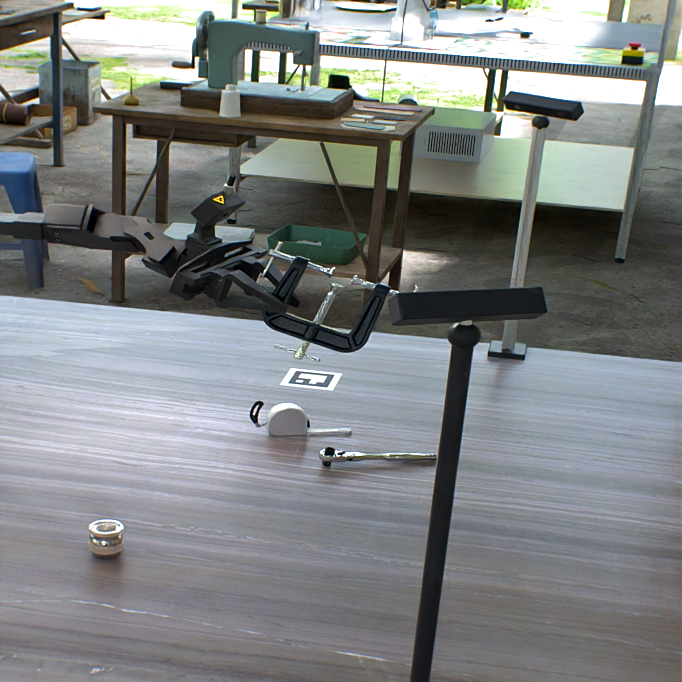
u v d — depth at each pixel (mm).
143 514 1890
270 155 5811
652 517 1953
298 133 4241
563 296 4900
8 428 2128
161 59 9134
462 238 5524
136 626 1630
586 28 5838
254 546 1822
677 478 2076
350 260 4527
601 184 5612
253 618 1659
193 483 1984
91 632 1614
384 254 4648
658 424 2262
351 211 5825
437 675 1566
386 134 4145
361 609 1689
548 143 6295
